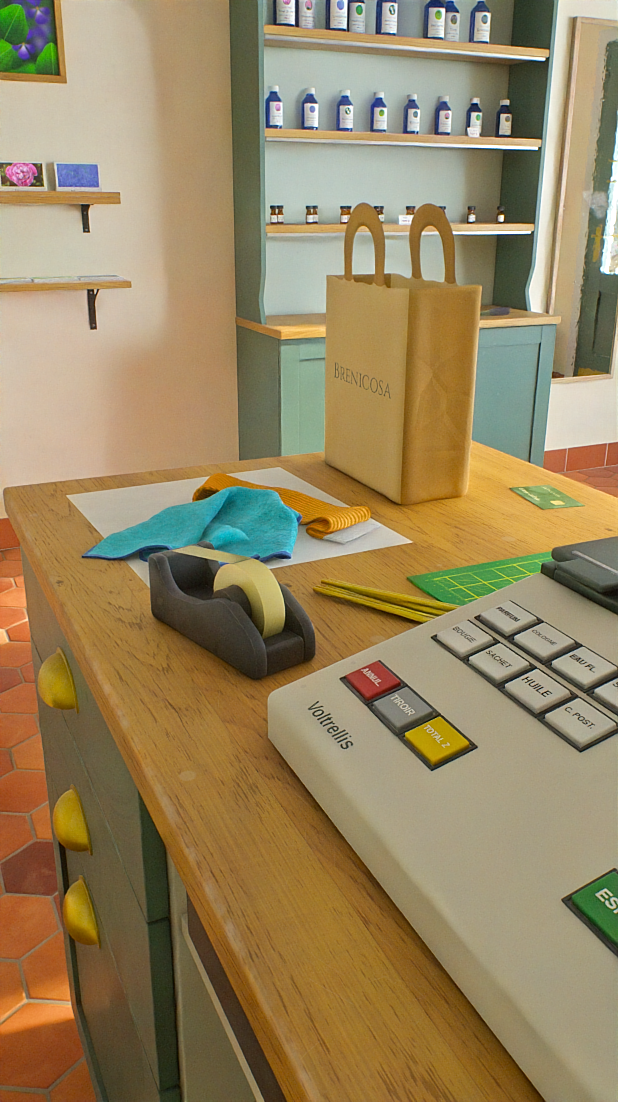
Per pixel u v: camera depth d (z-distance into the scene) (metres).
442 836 0.448
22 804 2.032
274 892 0.468
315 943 0.436
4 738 2.279
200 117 3.293
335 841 0.506
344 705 0.558
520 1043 0.367
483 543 0.946
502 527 0.993
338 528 0.958
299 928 0.445
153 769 0.569
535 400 3.776
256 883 0.474
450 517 1.023
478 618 0.611
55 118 3.099
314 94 3.417
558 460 4.504
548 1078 0.352
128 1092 0.996
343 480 1.154
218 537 0.902
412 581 0.845
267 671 0.677
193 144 3.313
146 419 3.566
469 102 3.686
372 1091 0.364
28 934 1.674
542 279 4.127
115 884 0.817
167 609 0.749
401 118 3.588
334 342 1.151
